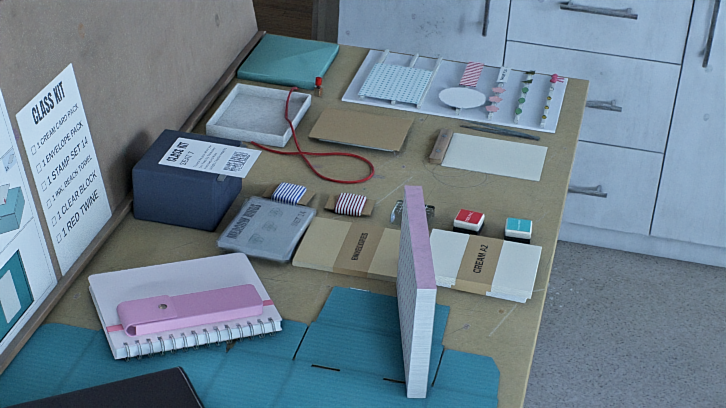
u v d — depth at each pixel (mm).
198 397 1382
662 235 3212
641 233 3222
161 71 1889
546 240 1756
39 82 1558
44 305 1544
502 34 3060
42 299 1552
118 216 1721
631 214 3204
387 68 2168
